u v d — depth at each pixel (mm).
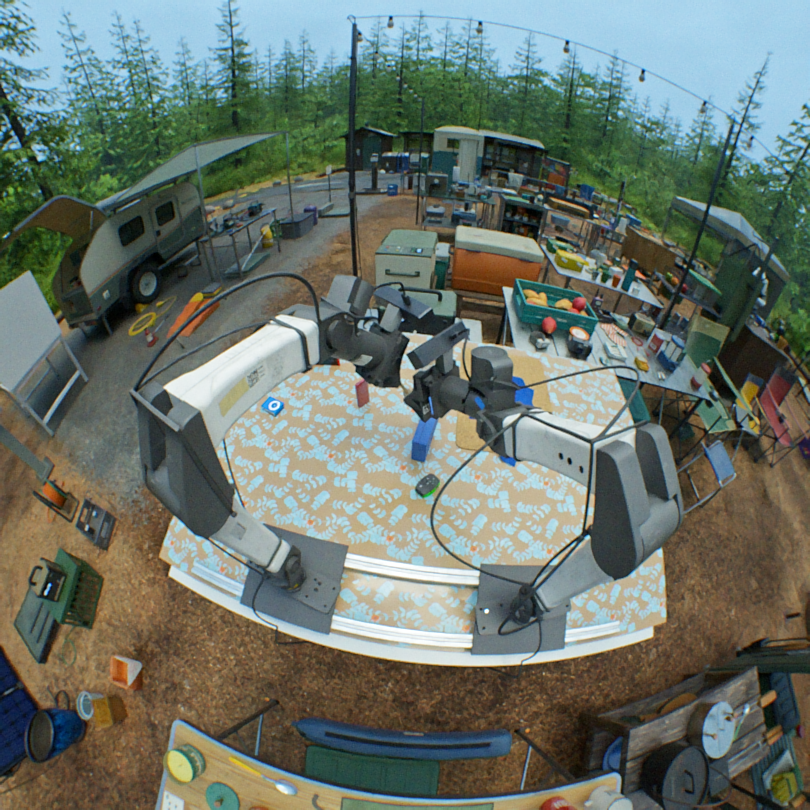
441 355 495
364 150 11163
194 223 3543
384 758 608
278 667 895
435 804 220
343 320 386
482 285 2119
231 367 245
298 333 313
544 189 12110
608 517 214
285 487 676
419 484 684
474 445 776
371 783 498
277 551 385
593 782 200
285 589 465
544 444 331
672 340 1155
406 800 229
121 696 454
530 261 1884
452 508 667
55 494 919
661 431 222
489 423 429
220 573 514
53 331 1305
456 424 822
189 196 3114
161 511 1306
